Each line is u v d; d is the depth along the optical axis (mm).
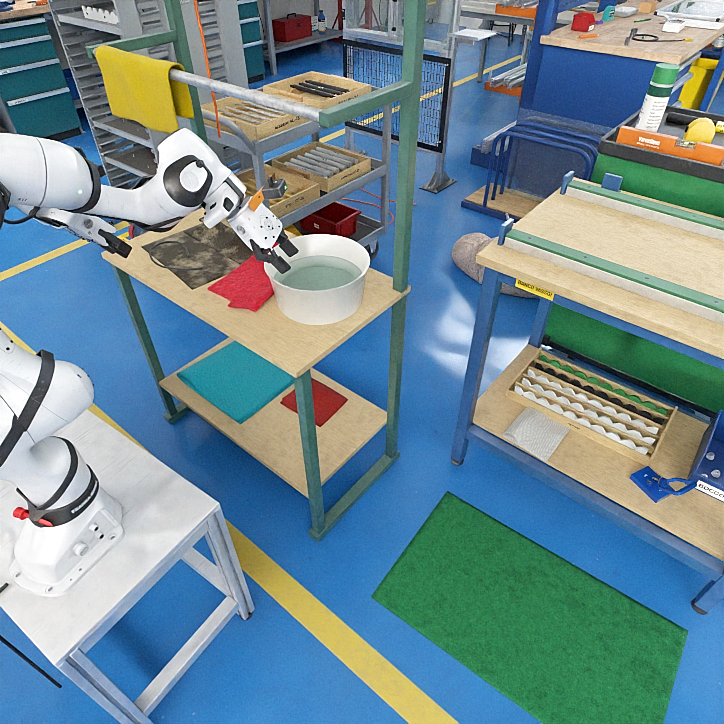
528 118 3144
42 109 4063
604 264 1228
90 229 1129
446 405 2114
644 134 1569
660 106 1602
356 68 5847
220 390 1859
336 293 1233
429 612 1517
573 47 2894
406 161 1163
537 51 3195
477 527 1714
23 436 847
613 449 1666
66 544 990
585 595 1550
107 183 3676
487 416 1780
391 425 1768
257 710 1343
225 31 2424
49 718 1333
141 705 1233
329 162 2544
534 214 1483
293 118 2067
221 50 2464
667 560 1630
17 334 2461
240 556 1648
